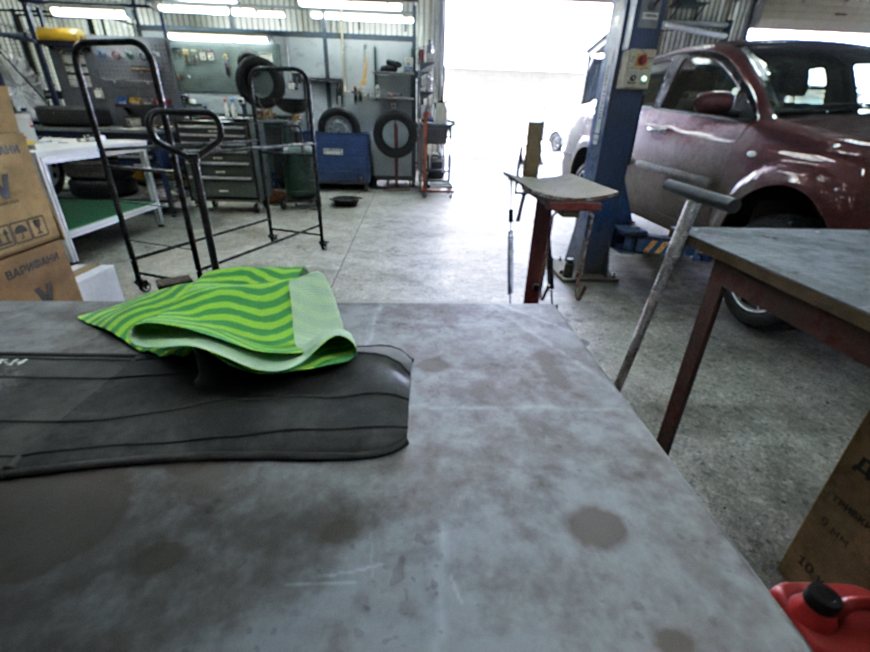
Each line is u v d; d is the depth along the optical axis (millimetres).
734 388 1820
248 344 246
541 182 1170
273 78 5497
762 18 8083
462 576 160
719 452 1463
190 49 5681
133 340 210
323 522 180
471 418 244
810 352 2130
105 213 3368
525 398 263
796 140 2037
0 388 246
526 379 282
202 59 5724
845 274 666
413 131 5740
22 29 6281
